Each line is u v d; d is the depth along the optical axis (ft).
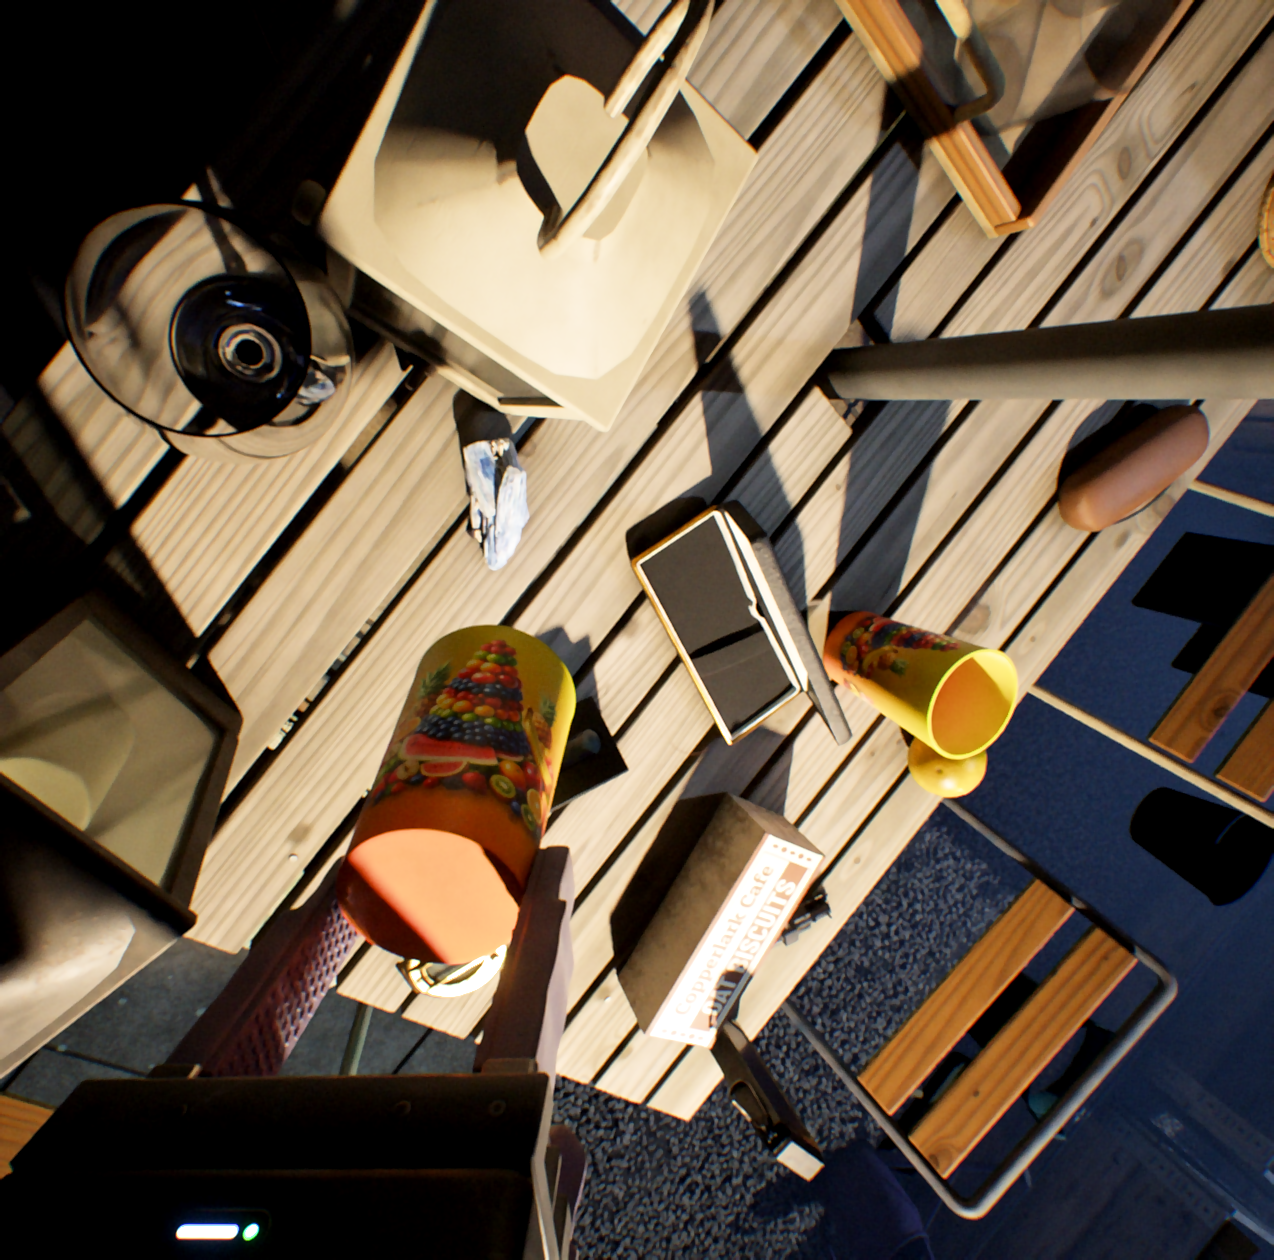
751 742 1.912
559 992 0.663
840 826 2.133
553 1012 0.639
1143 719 6.729
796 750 1.980
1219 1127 6.481
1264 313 0.929
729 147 0.827
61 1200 0.439
